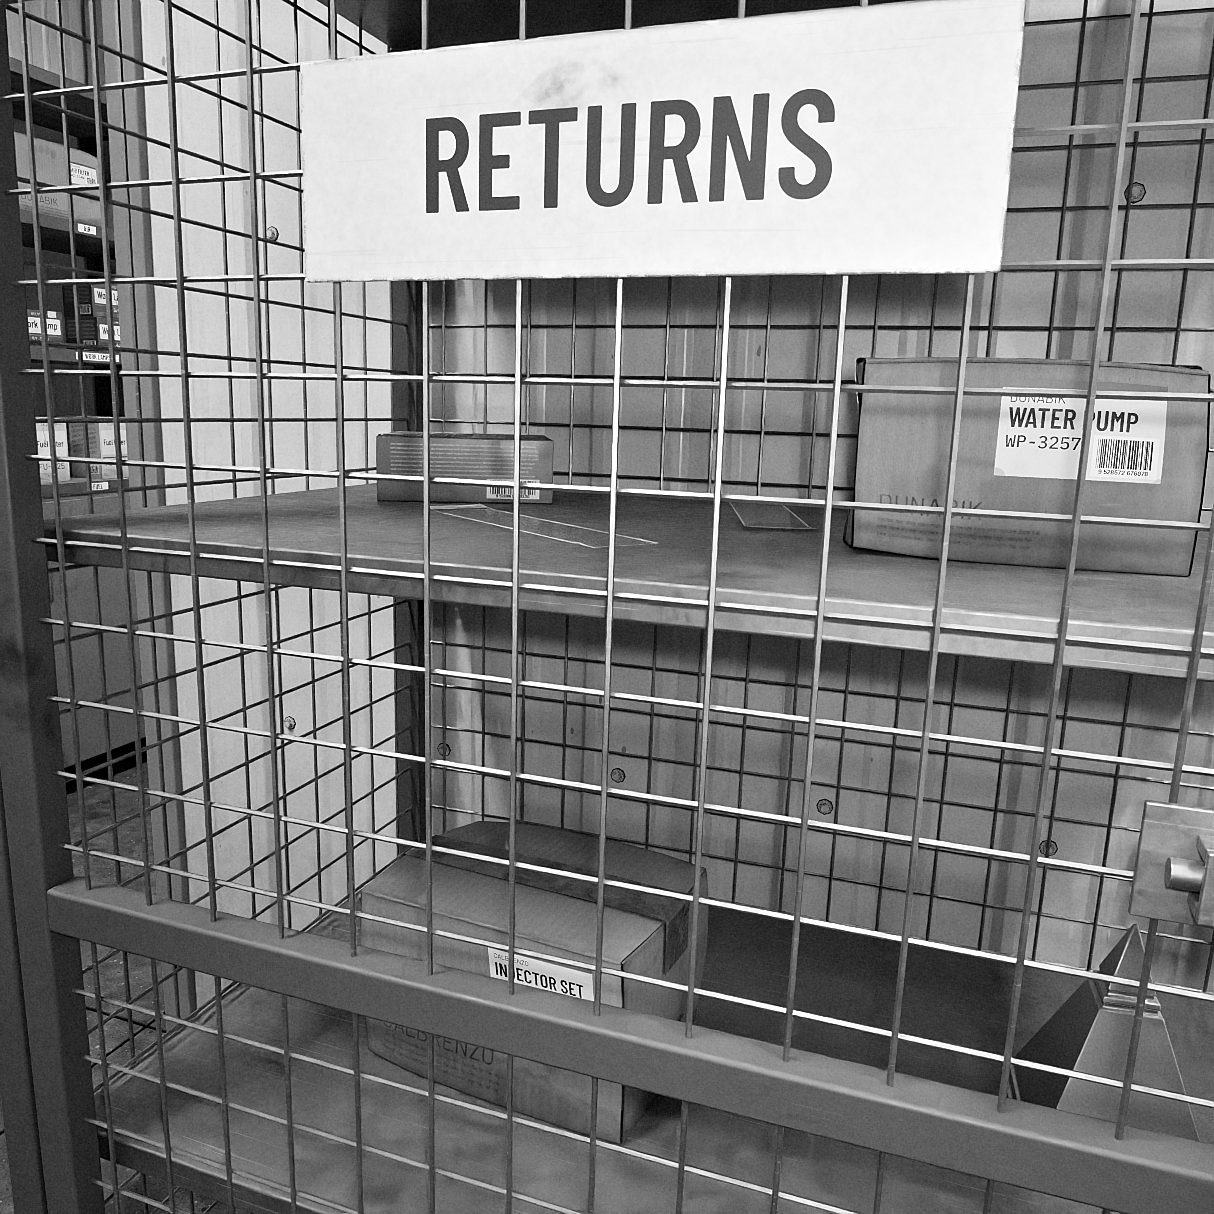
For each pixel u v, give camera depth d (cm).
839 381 42.3
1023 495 57.2
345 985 56.2
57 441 273.3
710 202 41.5
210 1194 68.2
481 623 115.8
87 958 203.8
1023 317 91.3
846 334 96.8
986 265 38.4
